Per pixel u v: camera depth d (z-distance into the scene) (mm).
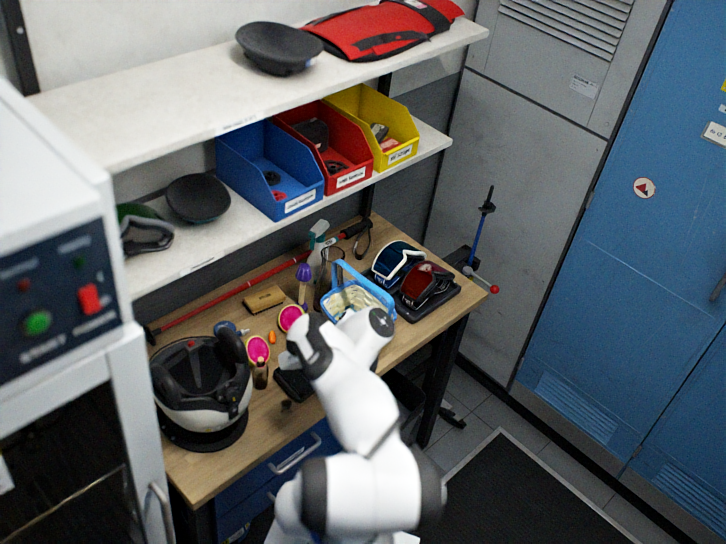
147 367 1059
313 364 1148
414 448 986
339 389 1062
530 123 2133
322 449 1861
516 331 2569
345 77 1406
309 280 1850
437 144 1880
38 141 885
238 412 1511
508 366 2684
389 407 1007
